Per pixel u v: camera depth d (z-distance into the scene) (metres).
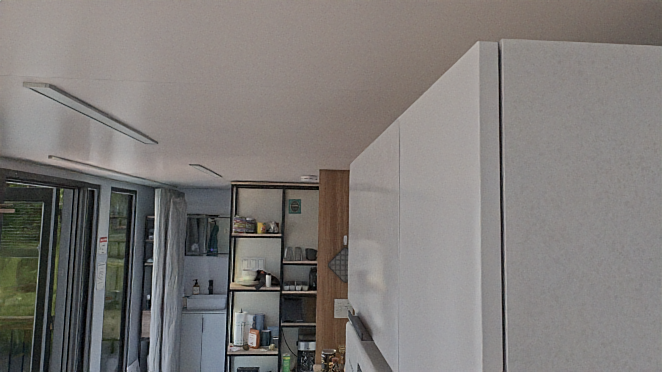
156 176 3.638
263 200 4.239
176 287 4.508
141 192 4.787
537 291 0.350
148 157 2.413
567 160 0.361
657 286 0.358
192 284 5.248
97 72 0.966
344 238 2.822
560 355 0.347
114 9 0.666
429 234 0.484
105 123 1.476
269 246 4.207
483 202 0.355
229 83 1.027
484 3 0.626
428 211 0.490
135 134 1.671
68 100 1.182
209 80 1.007
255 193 4.238
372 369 0.797
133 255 4.628
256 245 4.199
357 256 1.034
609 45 0.372
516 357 0.344
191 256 5.273
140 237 4.792
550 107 0.363
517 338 0.346
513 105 0.361
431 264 0.474
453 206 0.412
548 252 0.353
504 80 0.362
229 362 4.068
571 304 0.351
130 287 4.570
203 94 1.125
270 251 4.204
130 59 0.880
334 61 0.869
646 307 0.356
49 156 2.399
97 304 3.787
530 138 0.360
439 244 0.450
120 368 4.479
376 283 0.788
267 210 4.234
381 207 0.759
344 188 2.853
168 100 1.192
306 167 2.762
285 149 2.030
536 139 0.360
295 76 0.966
